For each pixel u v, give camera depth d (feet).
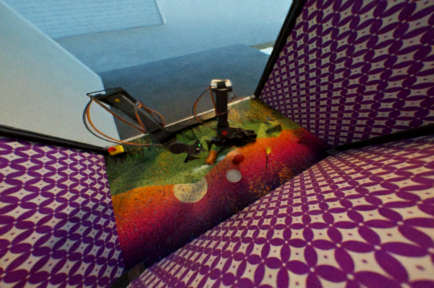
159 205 1.762
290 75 2.093
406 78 1.167
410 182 0.767
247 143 2.321
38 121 2.873
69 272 1.038
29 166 1.263
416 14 0.950
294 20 1.562
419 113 1.232
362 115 1.621
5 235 0.896
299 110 2.385
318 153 2.214
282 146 2.314
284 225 0.954
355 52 1.328
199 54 10.928
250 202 1.766
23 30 4.681
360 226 0.650
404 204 0.649
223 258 0.930
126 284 1.231
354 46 1.307
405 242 0.495
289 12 1.498
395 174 0.901
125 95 1.197
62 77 4.830
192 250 1.280
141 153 2.274
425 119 1.224
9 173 1.112
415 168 0.862
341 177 1.238
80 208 1.407
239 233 1.157
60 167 1.507
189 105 6.792
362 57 1.309
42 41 5.317
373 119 1.554
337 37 1.368
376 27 1.128
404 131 1.342
